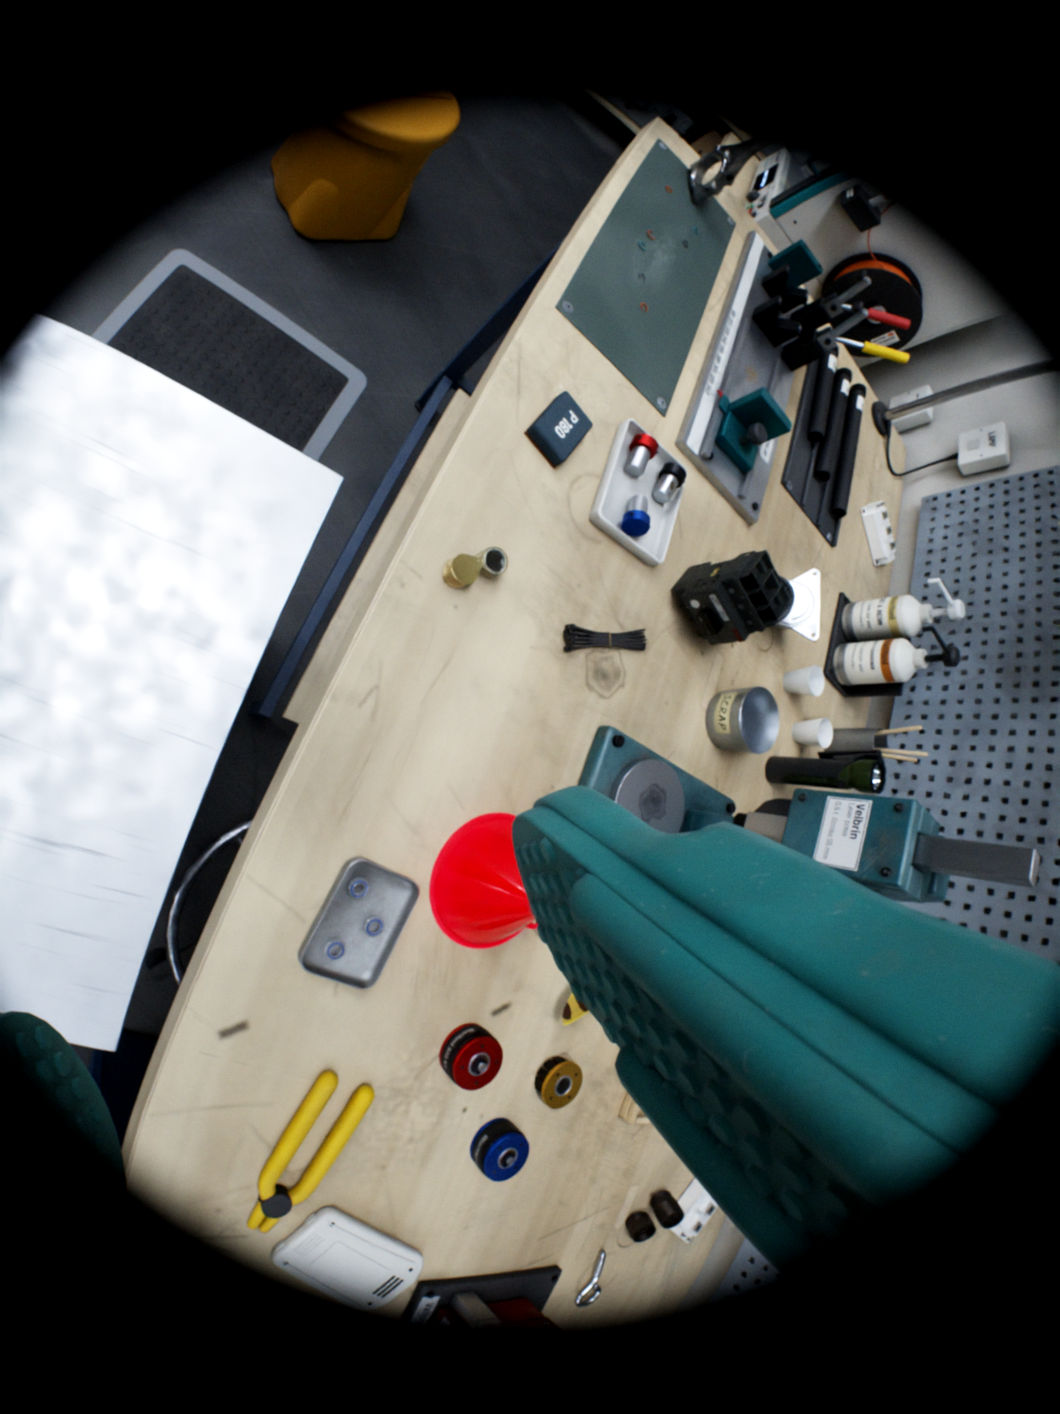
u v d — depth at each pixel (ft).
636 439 1.842
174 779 1.441
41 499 1.253
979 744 2.352
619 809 0.201
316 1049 1.284
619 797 1.713
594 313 1.839
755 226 2.522
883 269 2.782
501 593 1.612
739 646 2.261
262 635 1.578
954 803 2.335
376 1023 1.374
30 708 1.247
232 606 1.532
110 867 1.343
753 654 2.317
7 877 1.200
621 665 1.881
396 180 3.669
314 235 3.996
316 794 1.308
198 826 3.446
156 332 3.451
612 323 1.887
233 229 3.711
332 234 4.063
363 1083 1.347
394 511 3.823
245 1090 1.184
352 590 3.650
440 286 4.753
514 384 1.650
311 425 4.100
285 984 1.252
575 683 1.765
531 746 1.663
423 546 1.475
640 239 1.996
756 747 2.133
